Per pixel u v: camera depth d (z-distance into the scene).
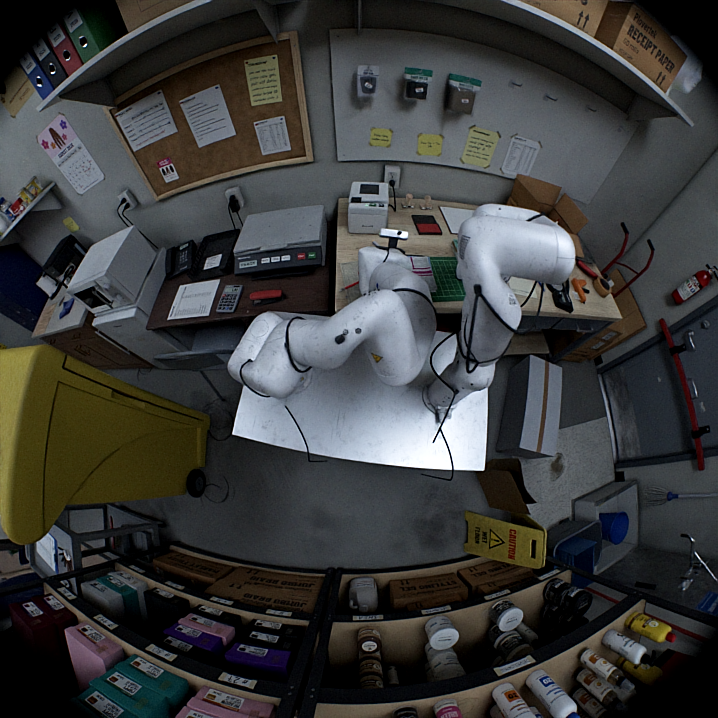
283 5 0.250
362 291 0.701
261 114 0.642
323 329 0.379
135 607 0.476
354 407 0.768
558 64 0.328
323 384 0.796
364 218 0.907
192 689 0.203
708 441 0.531
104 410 0.684
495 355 0.395
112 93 0.311
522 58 0.357
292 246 0.975
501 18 0.240
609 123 0.444
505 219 0.261
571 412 1.558
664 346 0.956
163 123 0.535
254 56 0.405
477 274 0.280
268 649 0.455
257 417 0.754
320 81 0.552
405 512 1.361
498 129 0.683
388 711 0.221
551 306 0.863
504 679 0.237
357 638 0.607
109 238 0.843
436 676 0.386
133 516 1.094
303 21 0.317
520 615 0.525
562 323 0.948
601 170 0.685
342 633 0.618
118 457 0.735
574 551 0.773
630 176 0.640
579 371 1.690
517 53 0.351
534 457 1.336
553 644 0.285
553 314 0.867
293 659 0.445
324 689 0.285
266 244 0.957
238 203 1.025
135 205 0.851
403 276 0.445
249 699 0.220
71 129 0.329
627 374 1.345
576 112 0.476
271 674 0.358
